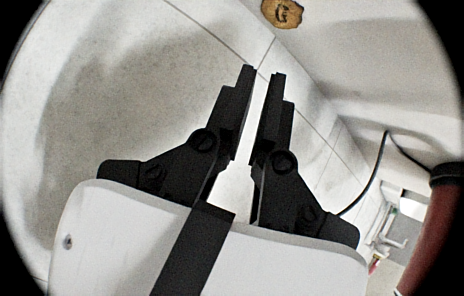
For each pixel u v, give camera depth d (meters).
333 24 0.140
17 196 0.101
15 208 0.100
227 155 0.081
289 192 0.068
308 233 0.070
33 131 0.105
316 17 0.144
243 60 0.191
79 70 0.117
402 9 0.080
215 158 0.075
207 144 0.076
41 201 0.116
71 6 0.096
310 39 0.178
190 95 0.172
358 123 0.286
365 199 0.513
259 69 0.203
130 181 0.075
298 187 0.075
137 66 0.142
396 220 1.229
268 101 0.085
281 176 0.071
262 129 0.078
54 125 0.115
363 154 0.397
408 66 0.122
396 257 1.084
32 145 0.106
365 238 0.705
